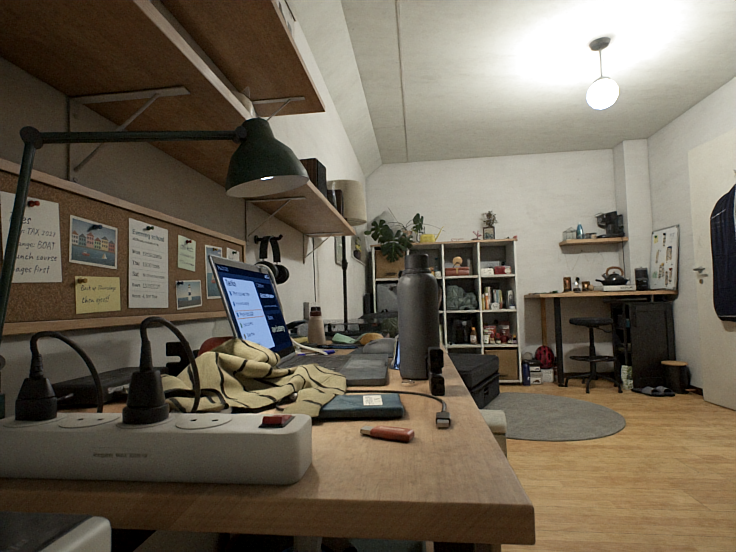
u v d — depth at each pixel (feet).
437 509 0.913
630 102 11.377
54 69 1.965
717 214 10.073
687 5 7.602
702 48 8.954
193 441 1.052
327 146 9.003
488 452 1.206
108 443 1.080
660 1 7.479
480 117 12.058
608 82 8.350
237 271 2.617
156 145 2.919
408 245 14.162
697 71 9.878
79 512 1.014
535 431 8.898
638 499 5.882
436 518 0.912
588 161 15.021
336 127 10.161
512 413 10.324
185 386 1.806
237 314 2.367
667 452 7.593
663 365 12.358
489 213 14.785
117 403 1.961
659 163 13.417
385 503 0.928
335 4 7.234
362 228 15.199
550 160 15.183
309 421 1.149
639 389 12.354
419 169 15.749
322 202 4.704
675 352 12.910
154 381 1.152
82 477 1.084
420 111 11.570
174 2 3.093
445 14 7.664
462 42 8.513
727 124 10.476
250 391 2.102
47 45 1.785
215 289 3.687
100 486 1.047
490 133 13.247
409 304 2.348
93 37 1.741
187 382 1.895
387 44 8.511
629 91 10.759
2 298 1.575
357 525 0.932
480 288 13.955
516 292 13.811
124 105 2.331
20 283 1.880
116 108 2.364
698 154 11.017
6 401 1.839
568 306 14.887
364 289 14.544
